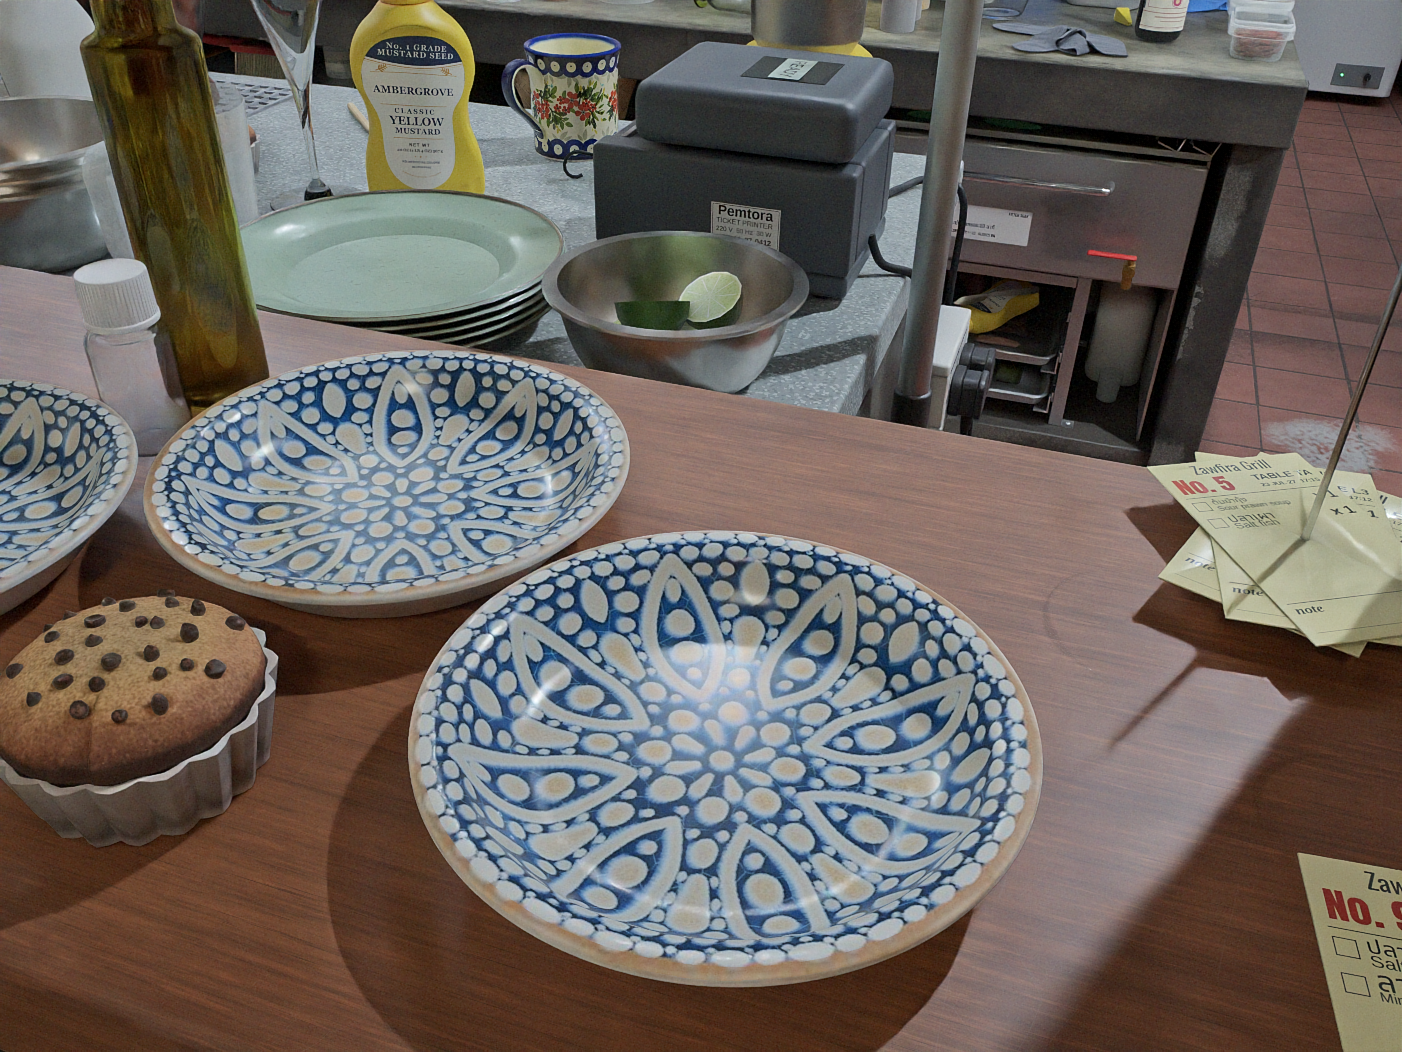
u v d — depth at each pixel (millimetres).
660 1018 327
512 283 763
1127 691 439
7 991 343
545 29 2183
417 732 374
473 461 553
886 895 347
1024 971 341
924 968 342
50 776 350
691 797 386
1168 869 372
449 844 338
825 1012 330
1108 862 374
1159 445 2256
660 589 456
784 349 790
